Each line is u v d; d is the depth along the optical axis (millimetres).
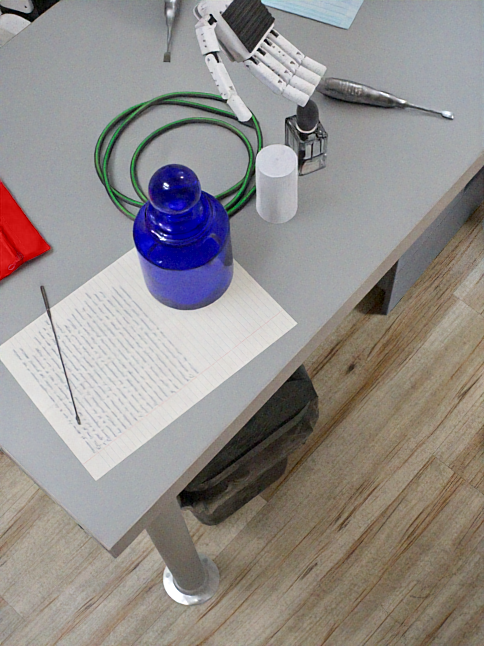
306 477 1906
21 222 1181
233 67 1301
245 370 1095
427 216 1189
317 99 1269
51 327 1129
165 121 1262
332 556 1829
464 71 1286
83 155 1242
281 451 1577
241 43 1053
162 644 1761
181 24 1343
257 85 1284
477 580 1791
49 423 1074
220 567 1829
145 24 1347
